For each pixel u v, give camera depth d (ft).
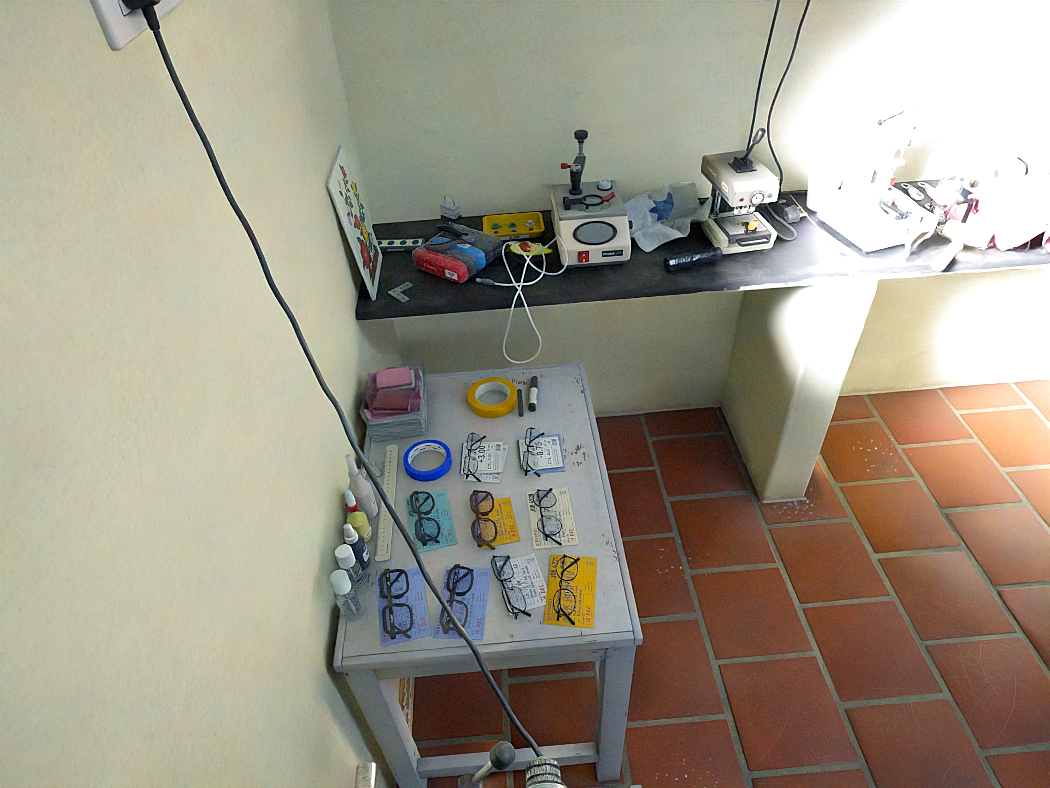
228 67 2.986
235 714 2.516
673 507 6.879
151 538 2.046
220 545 2.509
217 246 2.708
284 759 2.959
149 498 2.054
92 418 1.808
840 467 7.158
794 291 5.715
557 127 5.661
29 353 1.590
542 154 5.805
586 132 5.421
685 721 5.329
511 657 3.690
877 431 7.515
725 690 5.490
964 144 6.009
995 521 6.558
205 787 2.246
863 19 5.268
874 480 7.014
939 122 5.860
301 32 4.259
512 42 5.204
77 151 1.841
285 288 3.517
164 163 2.326
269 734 2.817
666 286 5.146
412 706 5.112
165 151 2.341
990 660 5.558
